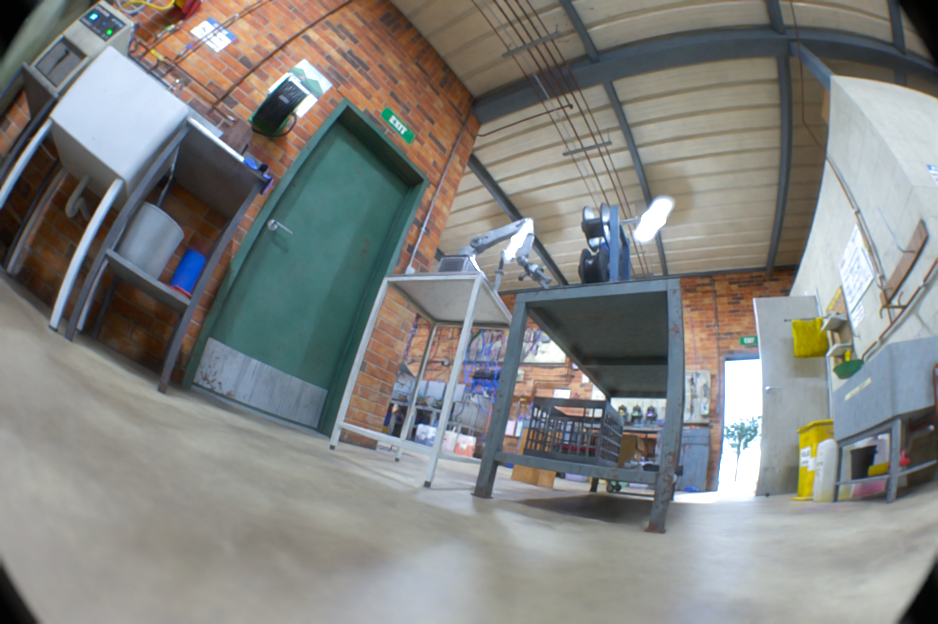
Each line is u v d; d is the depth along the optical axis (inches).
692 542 22.56
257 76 54.62
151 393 24.96
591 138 131.04
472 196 188.33
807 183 95.98
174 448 14.67
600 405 44.05
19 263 15.44
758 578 9.90
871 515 11.10
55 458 4.01
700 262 181.14
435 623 7.98
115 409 13.35
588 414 199.11
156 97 23.76
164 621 2.59
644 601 10.49
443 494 38.94
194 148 34.88
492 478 45.49
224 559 6.99
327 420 73.69
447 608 9.33
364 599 8.47
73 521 2.74
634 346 66.10
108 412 11.96
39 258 19.90
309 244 75.33
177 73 38.30
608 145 118.65
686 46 69.80
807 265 92.14
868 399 25.12
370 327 59.83
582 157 143.83
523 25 82.37
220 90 47.96
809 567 8.17
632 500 71.00
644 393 95.57
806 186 97.15
